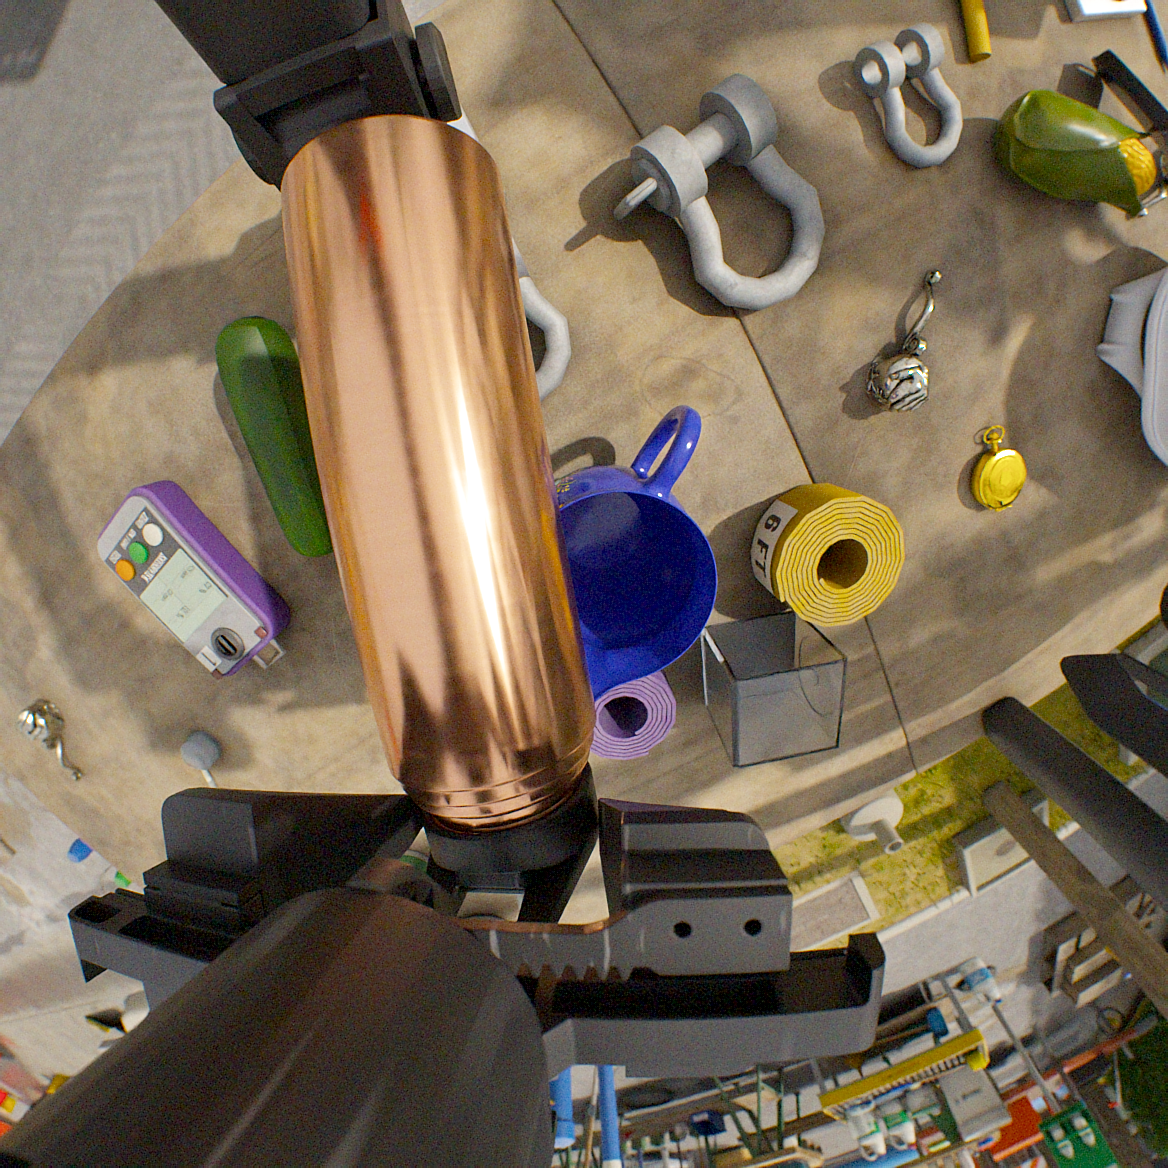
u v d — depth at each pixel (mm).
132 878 466
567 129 238
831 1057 2425
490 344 123
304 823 110
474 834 137
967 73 221
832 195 256
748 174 251
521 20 211
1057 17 197
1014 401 309
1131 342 266
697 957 73
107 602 332
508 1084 51
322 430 121
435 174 111
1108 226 256
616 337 286
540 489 137
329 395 117
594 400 300
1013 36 207
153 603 300
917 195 255
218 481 304
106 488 299
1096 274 271
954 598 370
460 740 125
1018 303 281
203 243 246
